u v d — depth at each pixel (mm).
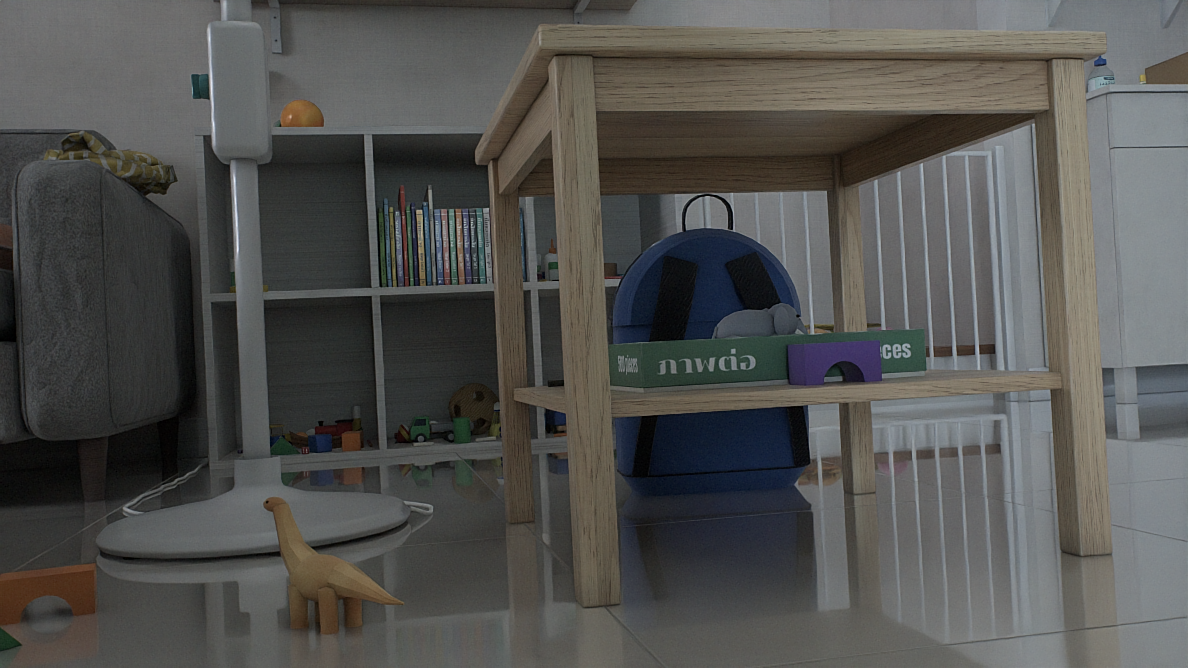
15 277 1827
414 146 2614
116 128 2681
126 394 1880
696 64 956
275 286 2730
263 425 1422
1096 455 1021
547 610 913
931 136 1263
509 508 1387
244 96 1401
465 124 2866
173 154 2707
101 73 2677
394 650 812
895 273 3956
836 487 1572
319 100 2787
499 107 1171
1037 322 3214
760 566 1047
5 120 2627
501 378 1391
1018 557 1029
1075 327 1020
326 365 2751
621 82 941
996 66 1020
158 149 2700
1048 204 1039
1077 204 1024
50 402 1802
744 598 920
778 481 1590
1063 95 1024
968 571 980
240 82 1400
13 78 2634
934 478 1616
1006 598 875
